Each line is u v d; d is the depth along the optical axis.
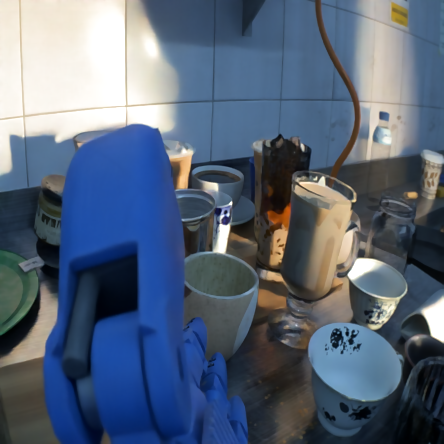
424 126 1.186
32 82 0.648
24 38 0.622
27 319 0.461
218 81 0.792
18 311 0.454
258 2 0.717
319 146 0.959
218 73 0.787
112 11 0.670
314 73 0.892
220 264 0.433
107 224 0.055
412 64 1.069
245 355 0.408
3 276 0.533
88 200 0.059
